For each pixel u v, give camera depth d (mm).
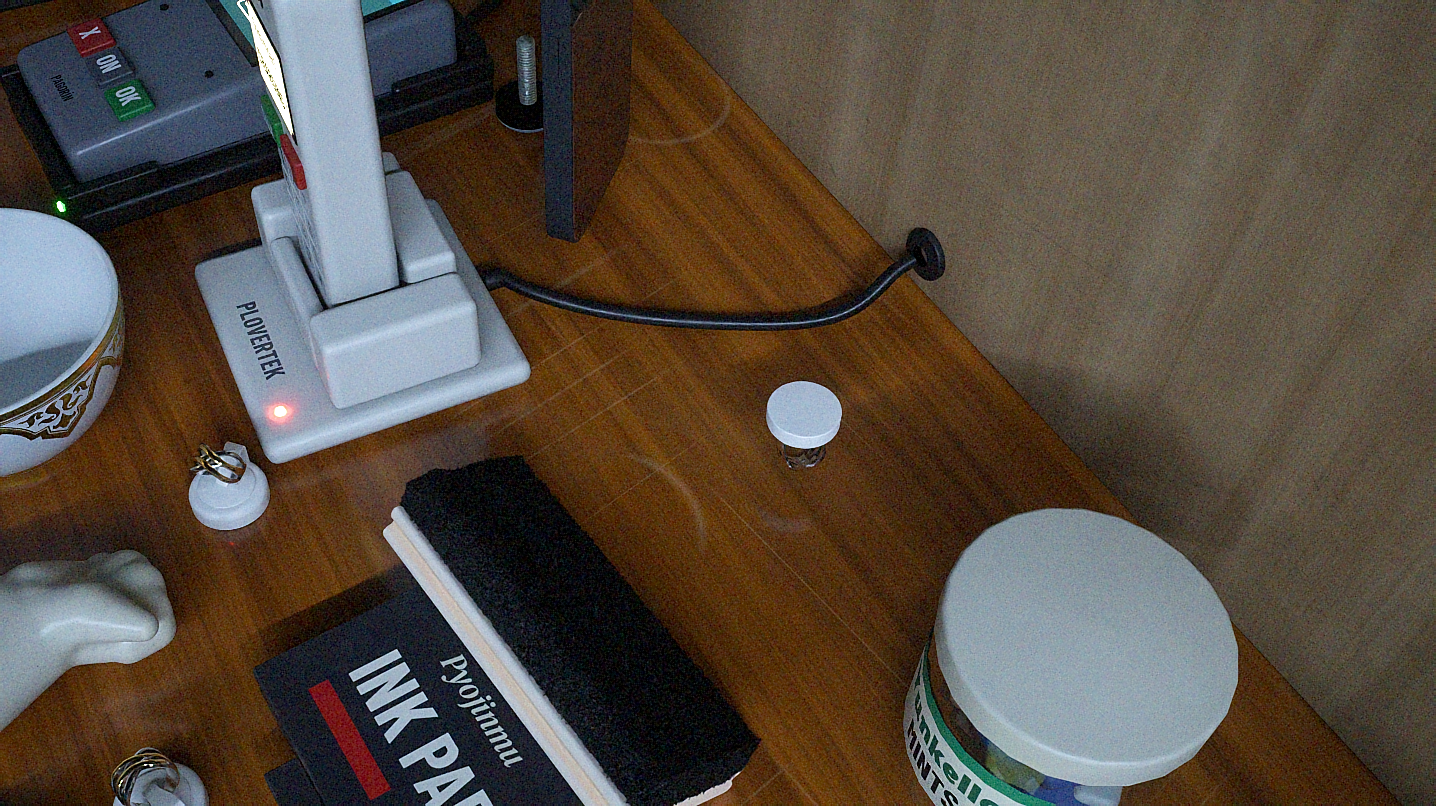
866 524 497
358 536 478
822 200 605
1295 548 442
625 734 391
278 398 495
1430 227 356
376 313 479
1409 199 358
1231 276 422
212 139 563
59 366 503
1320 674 453
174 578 461
